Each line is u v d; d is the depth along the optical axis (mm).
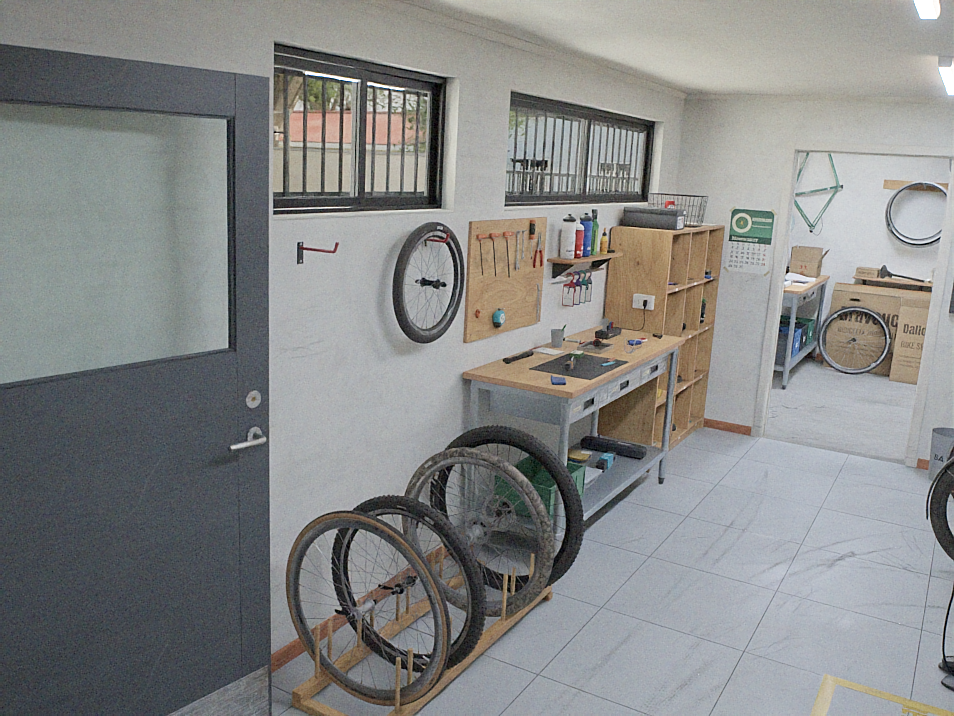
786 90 5465
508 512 3670
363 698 2889
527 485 3268
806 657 3359
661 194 5560
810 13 2921
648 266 5157
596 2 2956
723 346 6260
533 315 4482
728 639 3469
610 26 3433
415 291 3536
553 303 4716
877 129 5510
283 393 2936
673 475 5350
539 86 4195
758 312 6092
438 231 3440
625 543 4334
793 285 7827
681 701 3042
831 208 8770
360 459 3382
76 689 2204
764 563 4178
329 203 3091
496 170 3958
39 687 2121
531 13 3237
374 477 3485
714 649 3391
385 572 3663
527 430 4676
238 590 2579
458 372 3939
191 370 2318
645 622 3575
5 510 1981
